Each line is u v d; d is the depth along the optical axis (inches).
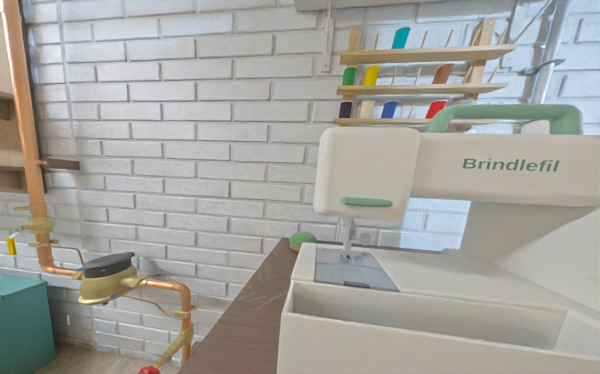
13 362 18.83
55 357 22.00
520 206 6.91
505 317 4.97
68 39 17.59
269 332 6.00
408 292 5.37
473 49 11.77
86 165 19.40
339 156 5.07
